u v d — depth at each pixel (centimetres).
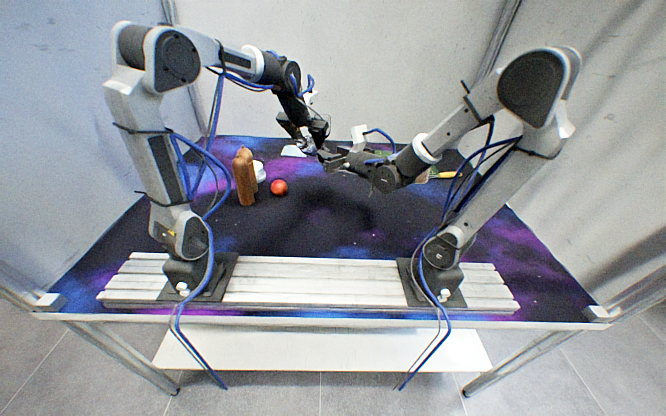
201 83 104.1
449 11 89.4
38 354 104.5
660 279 45.7
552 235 70.3
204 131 115.5
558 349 118.8
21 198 47.4
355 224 74.6
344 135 120.2
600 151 59.2
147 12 78.8
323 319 51.9
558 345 64.9
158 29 27.3
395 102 110.3
